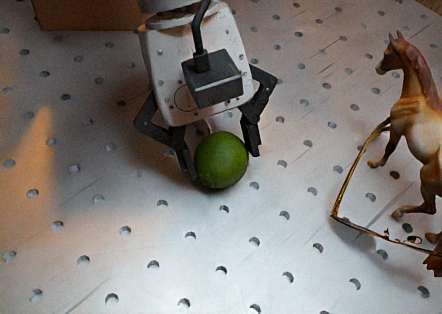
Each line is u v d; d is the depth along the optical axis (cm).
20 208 45.6
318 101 58.6
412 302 44.0
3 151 49.3
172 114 40.9
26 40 59.6
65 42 60.2
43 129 51.6
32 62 57.5
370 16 70.2
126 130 52.7
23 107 53.1
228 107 42.3
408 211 47.0
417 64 42.6
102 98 55.2
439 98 42.7
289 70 61.5
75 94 55.1
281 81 60.5
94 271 42.6
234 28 39.1
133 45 61.3
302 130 55.4
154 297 41.7
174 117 41.1
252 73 42.9
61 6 58.2
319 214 48.6
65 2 57.8
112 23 61.5
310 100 58.6
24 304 40.4
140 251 44.1
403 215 49.6
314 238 46.8
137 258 43.7
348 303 43.2
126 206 46.8
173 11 40.0
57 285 41.5
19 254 42.9
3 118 51.9
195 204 47.8
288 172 51.5
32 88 55.0
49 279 41.8
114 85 56.6
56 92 55.0
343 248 46.5
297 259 45.3
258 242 46.5
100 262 43.1
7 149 49.5
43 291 41.1
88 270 42.6
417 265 46.3
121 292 41.7
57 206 46.1
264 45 64.0
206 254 44.6
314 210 48.8
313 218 48.2
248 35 65.0
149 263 43.9
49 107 53.5
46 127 51.8
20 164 48.6
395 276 45.4
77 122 52.6
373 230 48.1
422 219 49.6
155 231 45.5
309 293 43.4
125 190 47.9
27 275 41.8
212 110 41.9
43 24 60.2
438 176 40.3
